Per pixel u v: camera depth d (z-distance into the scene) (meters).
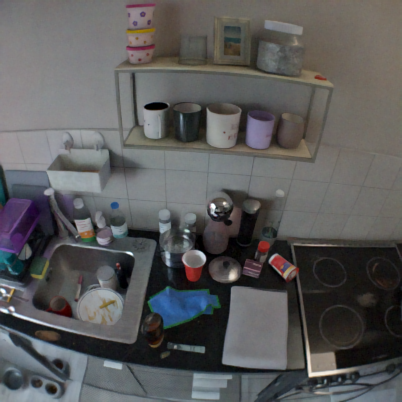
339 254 1.159
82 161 1.028
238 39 0.692
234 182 1.072
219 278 1.062
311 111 0.875
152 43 0.707
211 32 0.740
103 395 1.371
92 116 0.936
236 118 0.785
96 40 0.760
